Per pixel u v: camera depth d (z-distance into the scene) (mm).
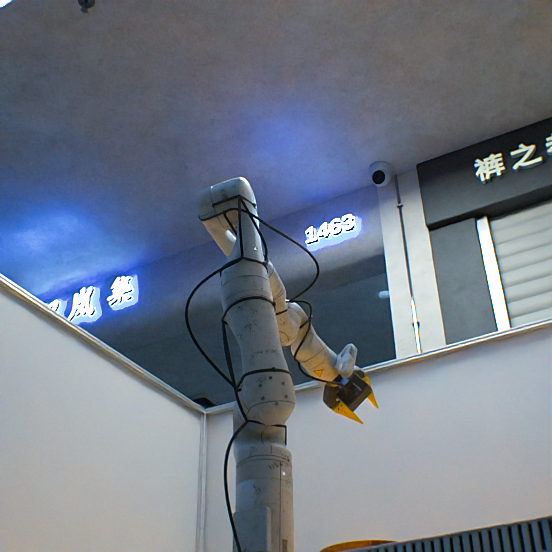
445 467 2389
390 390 2626
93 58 3168
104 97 3347
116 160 3679
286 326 1632
